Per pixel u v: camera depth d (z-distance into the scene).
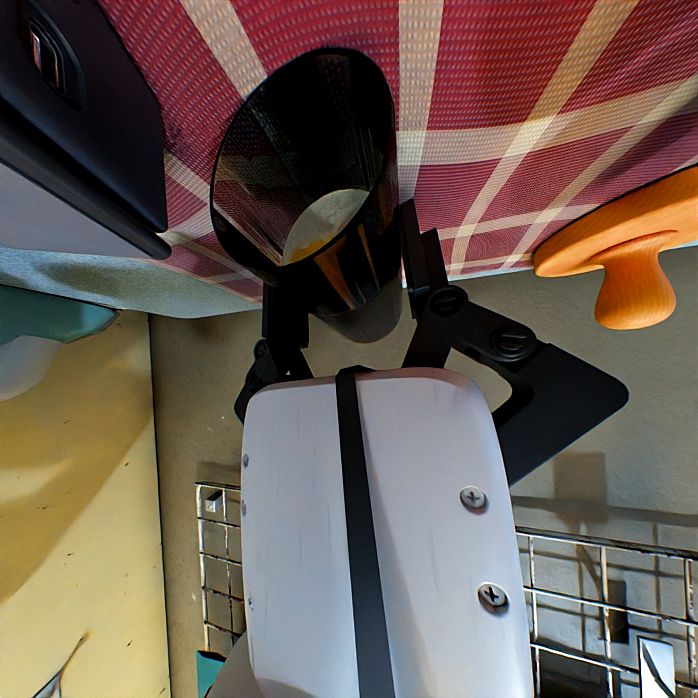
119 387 0.333
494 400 0.231
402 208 0.059
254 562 0.056
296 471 0.053
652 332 0.195
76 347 0.289
